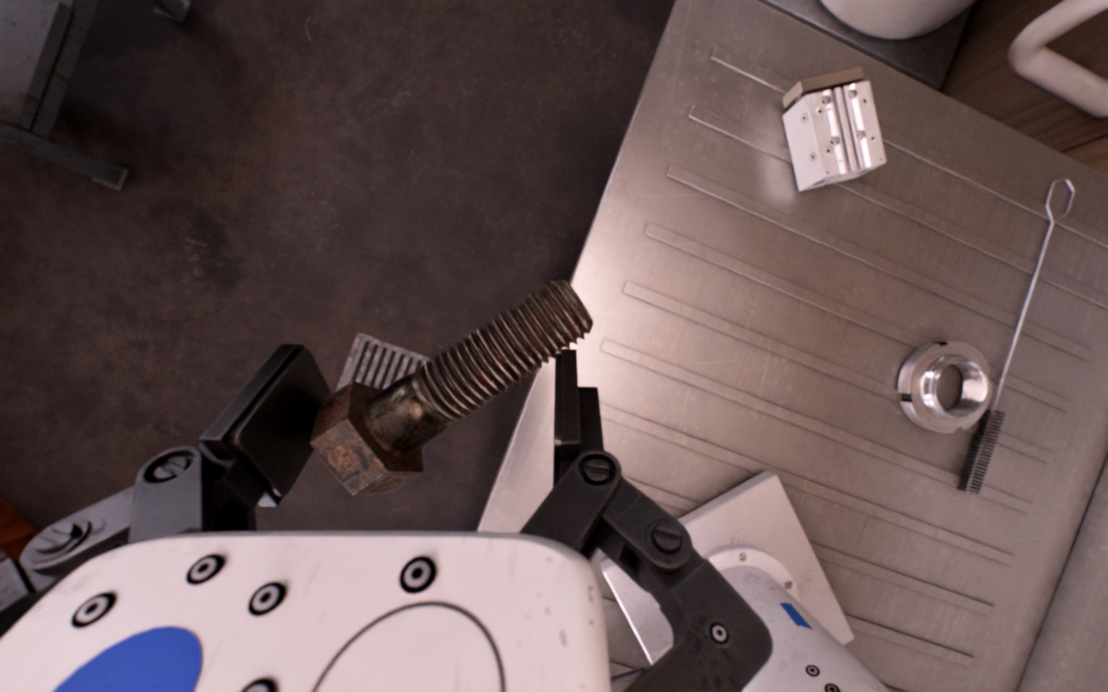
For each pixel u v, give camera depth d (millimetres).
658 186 380
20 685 57
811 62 389
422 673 58
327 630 62
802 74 389
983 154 410
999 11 847
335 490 1234
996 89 786
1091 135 602
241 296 1185
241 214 1175
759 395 399
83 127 1127
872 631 419
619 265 380
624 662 398
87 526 87
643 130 377
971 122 407
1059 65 560
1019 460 430
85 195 1135
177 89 1145
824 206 397
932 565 425
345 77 1186
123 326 1159
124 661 58
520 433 378
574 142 1256
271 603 64
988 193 413
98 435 1165
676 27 376
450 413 130
